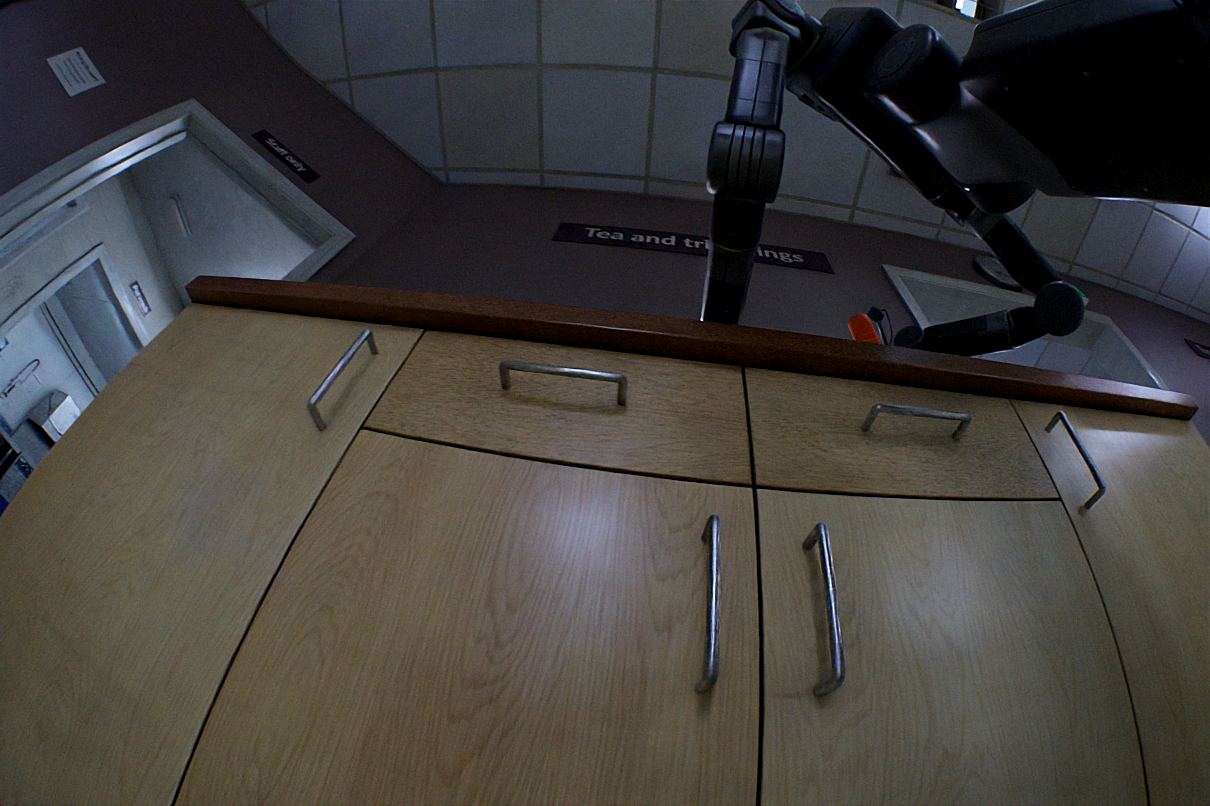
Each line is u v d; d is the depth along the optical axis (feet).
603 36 6.825
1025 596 1.034
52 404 11.196
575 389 1.739
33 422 10.728
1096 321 6.210
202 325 1.980
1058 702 0.748
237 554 1.115
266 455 1.412
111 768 0.513
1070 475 1.378
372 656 0.965
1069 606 0.969
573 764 0.813
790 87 2.905
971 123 1.232
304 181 6.433
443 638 1.027
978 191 1.536
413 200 8.090
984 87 1.064
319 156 6.899
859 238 7.707
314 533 1.213
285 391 1.658
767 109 1.771
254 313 2.066
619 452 1.520
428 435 1.539
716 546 1.128
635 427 1.605
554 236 7.058
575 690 0.950
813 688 0.934
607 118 7.730
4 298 4.975
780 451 1.531
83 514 1.073
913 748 0.771
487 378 1.768
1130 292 7.328
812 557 1.223
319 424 1.504
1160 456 1.391
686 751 0.837
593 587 1.162
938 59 1.228
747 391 1.757
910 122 1.465
